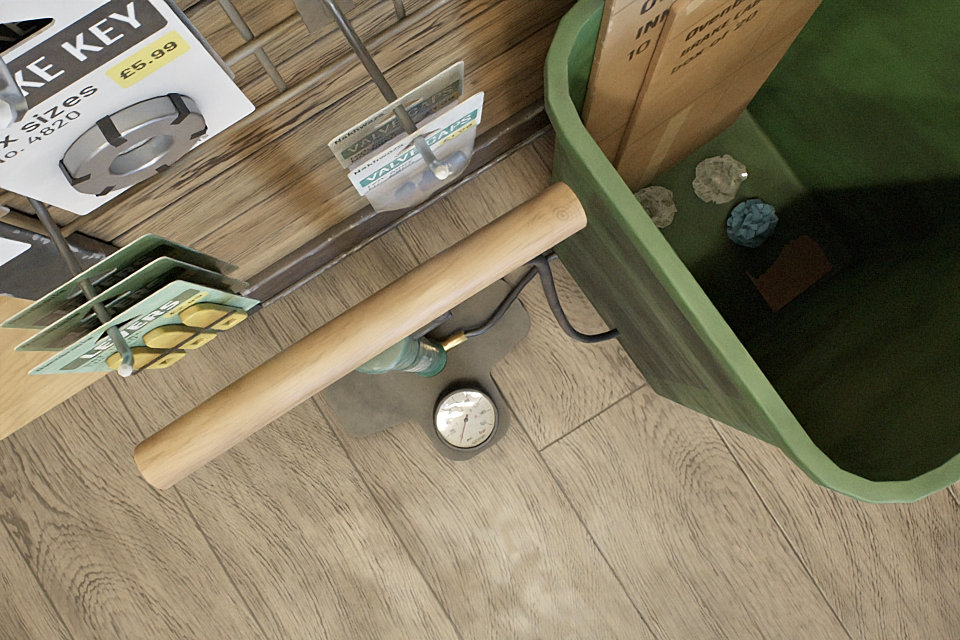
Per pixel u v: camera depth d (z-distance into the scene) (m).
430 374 1.050
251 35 0.423
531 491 1.086
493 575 1.081
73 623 1.079
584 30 0.513
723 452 1.088
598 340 0.986
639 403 1.091
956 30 0.733
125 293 0.400
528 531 1.084
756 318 1.092
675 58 0.646
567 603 1.079
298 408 1.091
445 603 1.079
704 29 0.625
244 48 0.424
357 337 0.449
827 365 0.783
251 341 1.095
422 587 1.080
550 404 1.091
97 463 1.088
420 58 0.680
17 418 1.088
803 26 0.834
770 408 0.492
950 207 0.878
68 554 1.083
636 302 0.735
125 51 0.201
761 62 0.861
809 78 0.950
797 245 1.093
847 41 0.860
